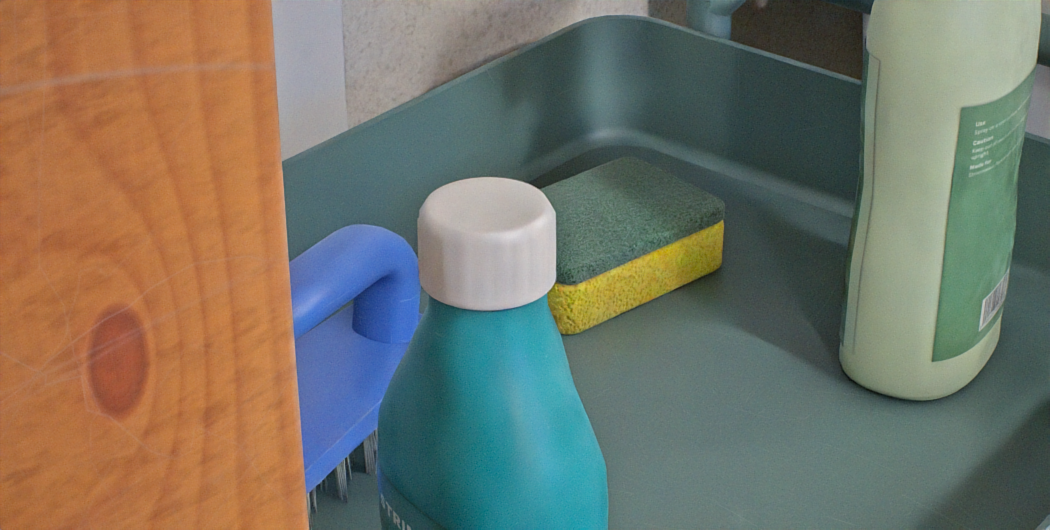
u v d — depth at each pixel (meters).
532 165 0.919
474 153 0.881
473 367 0.463
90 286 0.247
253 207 0.266
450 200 0.463
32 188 0.235
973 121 0.684
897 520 0.680
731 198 0.898
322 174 0.803
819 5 1.183
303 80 0.853
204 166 0.256
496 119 0.886
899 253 0.716
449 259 0.452
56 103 0.233
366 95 0.895
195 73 0.249
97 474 0.259
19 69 0.227
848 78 0.860
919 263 0.714
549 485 0.467
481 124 0.879
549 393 0.468
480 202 0.462
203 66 0.250
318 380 0.694
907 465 0.710
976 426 0.732
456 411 0.470
